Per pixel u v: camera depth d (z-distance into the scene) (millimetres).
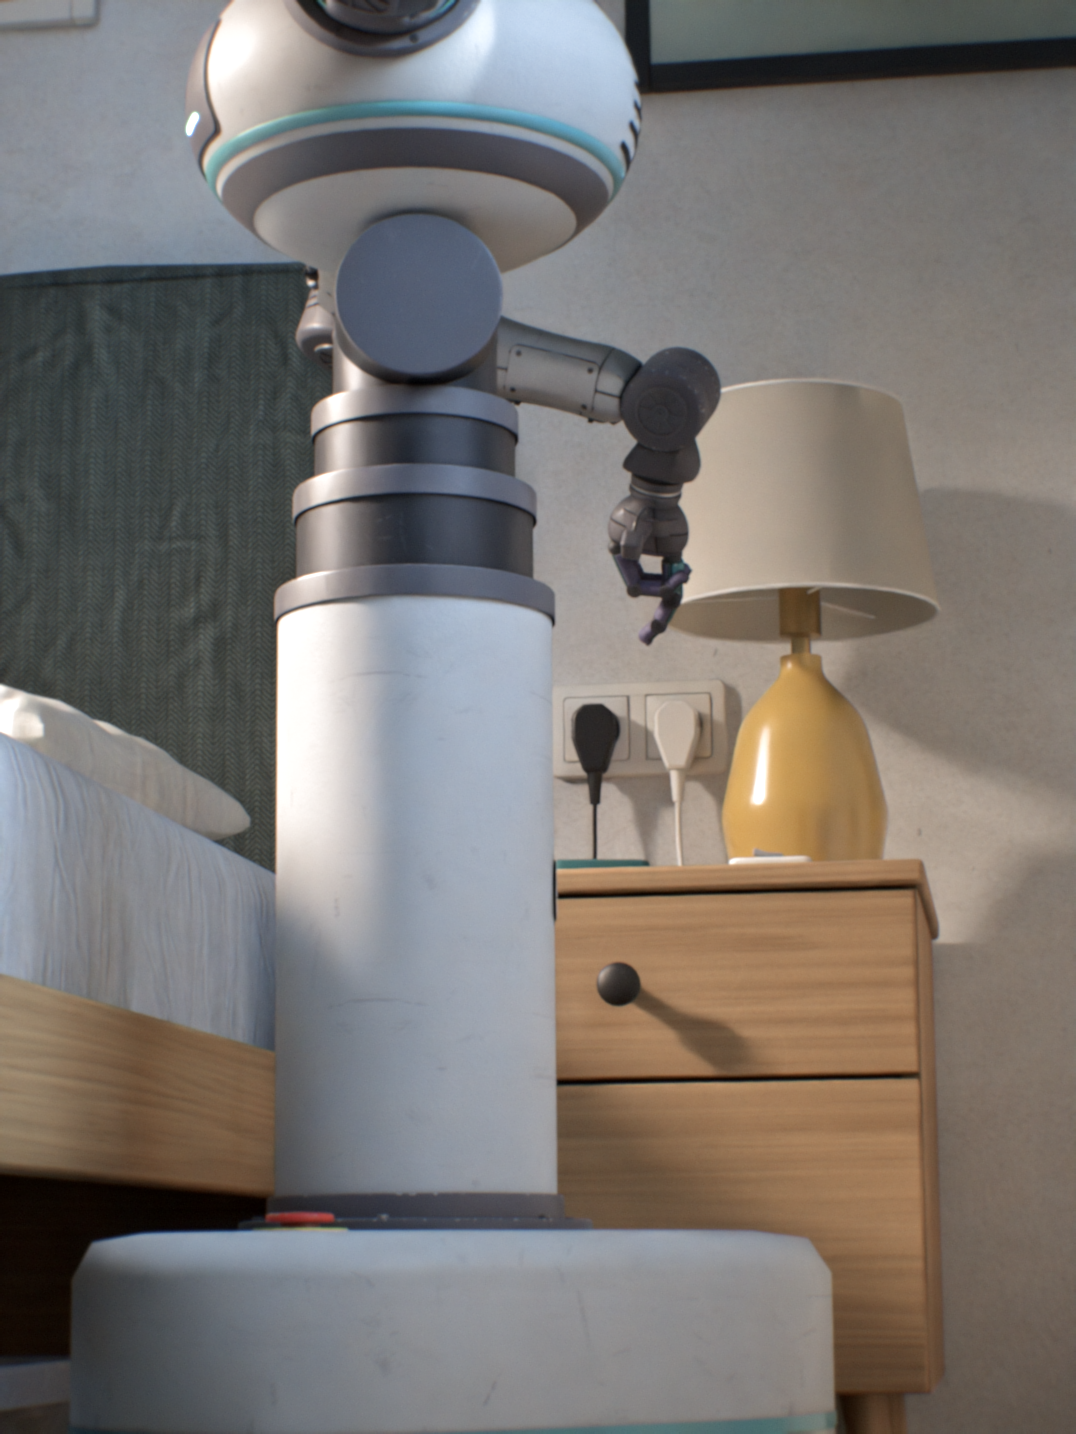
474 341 1640
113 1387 1447
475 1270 1437
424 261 1647
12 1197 2520
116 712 2616
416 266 1646
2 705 2106
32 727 2090
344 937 1584
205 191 2777
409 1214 1546
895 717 2594
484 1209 1556
